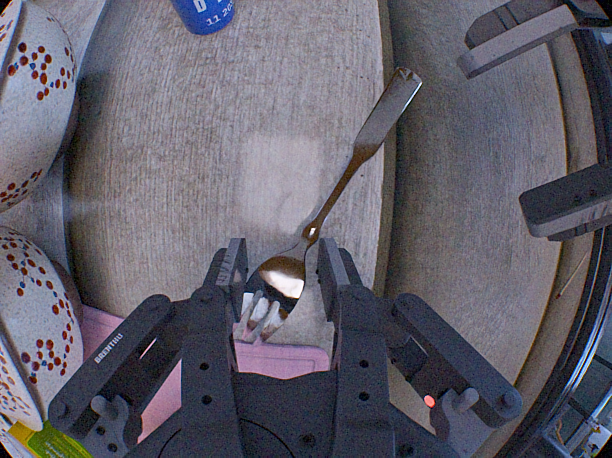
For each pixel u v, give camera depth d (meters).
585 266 0.166
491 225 0.139
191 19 0.089
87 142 0.109
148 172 0.117
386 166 0.127
